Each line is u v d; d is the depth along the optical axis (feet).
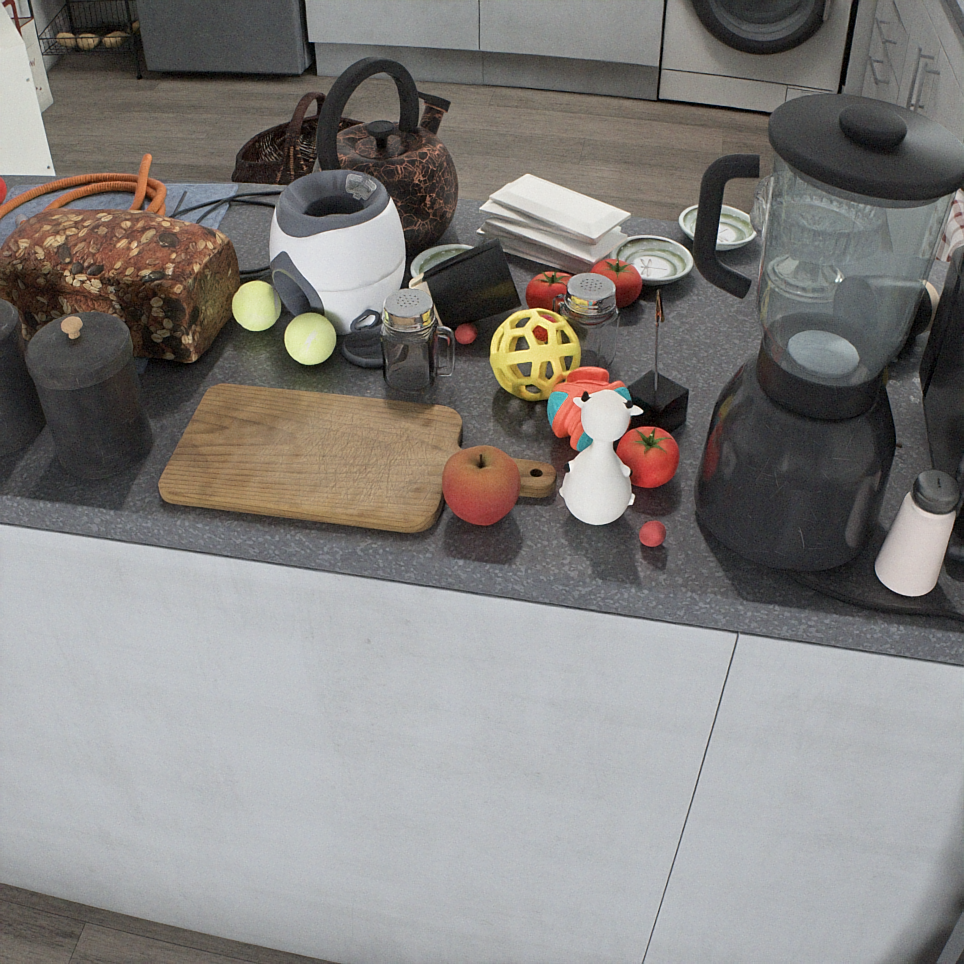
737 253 4.273
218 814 4.654
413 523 3.259
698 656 3.278
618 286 3.907
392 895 4.839
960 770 3.391
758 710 3.396
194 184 4.740
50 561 3.647
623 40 11.316
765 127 11.519
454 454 3.221
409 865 4.601
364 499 3.320
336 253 3.640
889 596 3.075
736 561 3.182
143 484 3.473
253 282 3.898
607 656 3.369
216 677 3.913
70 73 13.139
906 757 3.403
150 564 3.538
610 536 3.261
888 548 3.030
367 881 4.793
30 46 11.820
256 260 4.317
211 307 3.804
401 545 3.262
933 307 3.758
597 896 4.456
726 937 4.493
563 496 3.271
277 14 11.791
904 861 3.826
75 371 3.191
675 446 3.317
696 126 11.514
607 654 3.363
